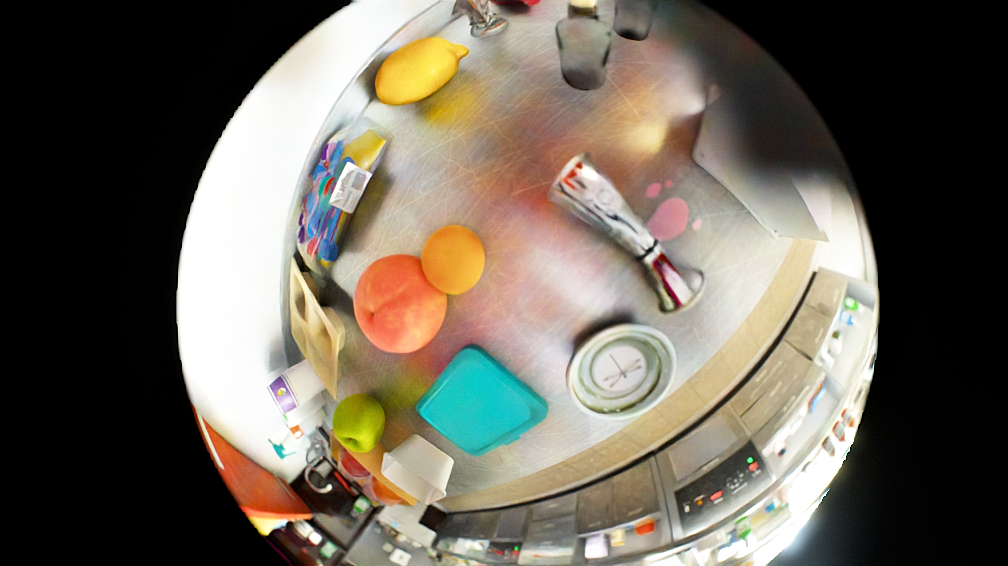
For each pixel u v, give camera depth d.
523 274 0.176
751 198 0.100
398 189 0.175
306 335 0.246
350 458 0.274
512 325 0.190
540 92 0.126
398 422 0.282
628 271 0.158
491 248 0.175
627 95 0.112
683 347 0.164
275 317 0.233
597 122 0.127
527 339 0.191
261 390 0.218
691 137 0.110
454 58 0.094
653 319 0.164
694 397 1.133
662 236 0.144
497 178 0.157
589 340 0.156
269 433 0.252
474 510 2.283
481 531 1.674
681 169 0.124
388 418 0.287
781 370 0.670
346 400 0.228
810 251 0.581
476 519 1.969
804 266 0.645
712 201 0.124
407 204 0.178
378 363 0.248
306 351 0.272
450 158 0.158
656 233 0.144
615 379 0.176
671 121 0.110
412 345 0.145
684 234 0.139
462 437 0.241
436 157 0.160
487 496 1.985
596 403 0.179
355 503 0.715
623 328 0.148
